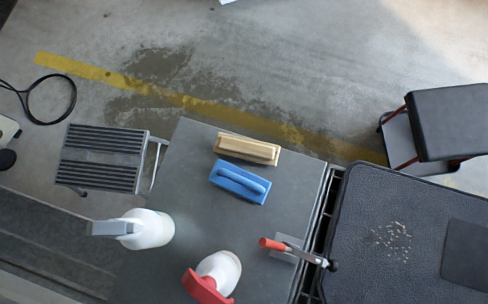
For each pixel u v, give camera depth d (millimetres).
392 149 1606
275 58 1837
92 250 1258
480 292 720
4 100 1843
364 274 739
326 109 1753
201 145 836
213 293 466
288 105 1767
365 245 754
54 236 1277
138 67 1858
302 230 776
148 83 1831
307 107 1760
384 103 1749
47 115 1809
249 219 787
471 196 774
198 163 825
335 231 765
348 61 1816
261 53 1848
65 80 1857
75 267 1065
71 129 1458
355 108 1749
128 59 1873
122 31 1920
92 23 1942
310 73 1807
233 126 1750
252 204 795
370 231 761
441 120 1253
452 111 1260
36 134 1785
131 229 492
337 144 1705
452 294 722
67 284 1187
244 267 761
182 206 801
